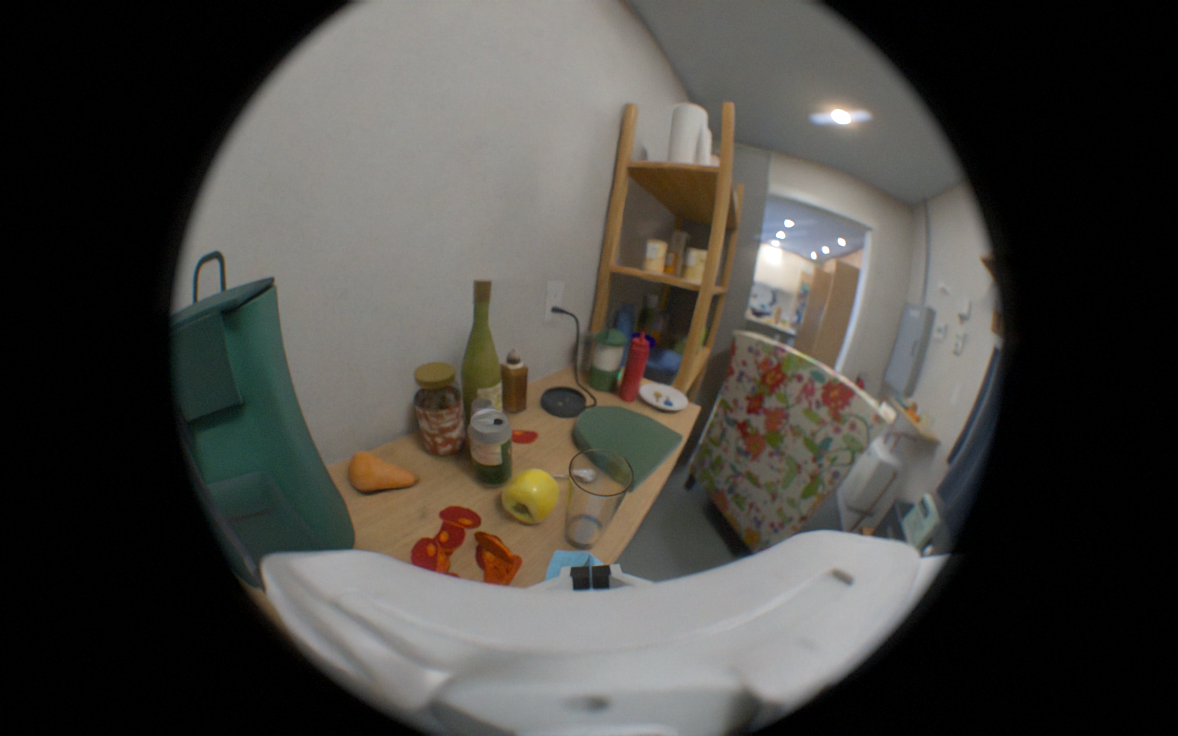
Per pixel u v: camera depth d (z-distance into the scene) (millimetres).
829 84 314
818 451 648
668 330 1557
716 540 1054
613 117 622
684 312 1475
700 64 676
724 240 1241
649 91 712
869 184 821
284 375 135
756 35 296
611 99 577
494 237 486
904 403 663
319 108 93
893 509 358
